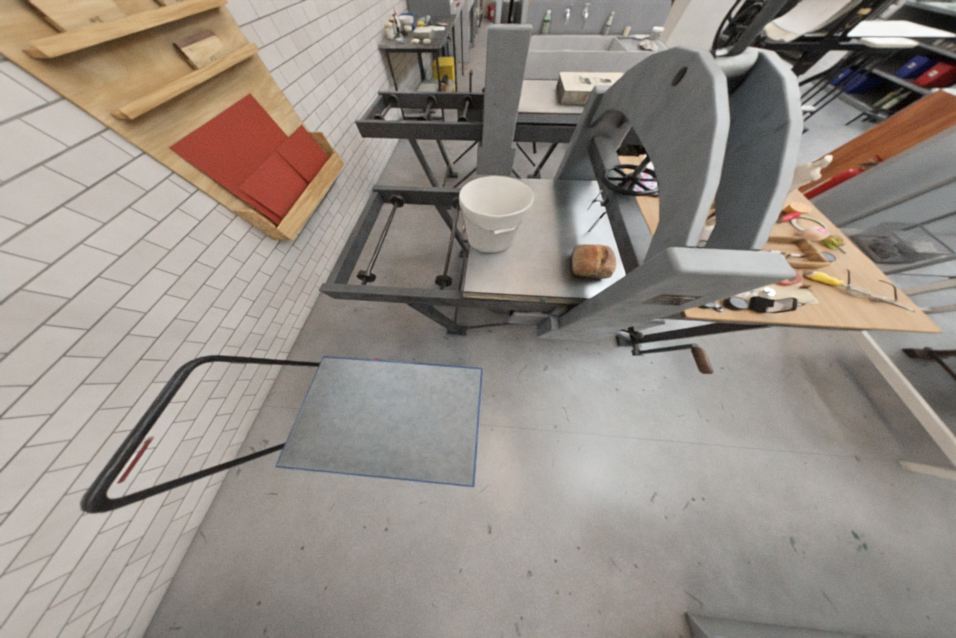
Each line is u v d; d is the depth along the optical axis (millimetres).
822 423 1268
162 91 782
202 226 984
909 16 3009
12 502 623
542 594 962
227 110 1021
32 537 658
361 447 734
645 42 2050
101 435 765
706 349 1490
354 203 2092
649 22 2224
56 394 674
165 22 774
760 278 402
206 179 970
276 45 1231
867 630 904
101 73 690
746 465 1177
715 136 390
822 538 1037
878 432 1243
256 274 1241
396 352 1505
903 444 1214
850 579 973
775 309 632
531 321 1084
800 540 1035
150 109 795
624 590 965
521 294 807
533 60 2135
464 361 1469
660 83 531
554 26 2295
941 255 1472
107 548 802
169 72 832
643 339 1389
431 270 1851
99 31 649
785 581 972
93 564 774
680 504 1103
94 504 409
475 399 803
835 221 1932
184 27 860
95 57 677
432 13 2855
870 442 1221
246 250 1177
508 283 827
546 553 1024
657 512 1089
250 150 1120
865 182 1572
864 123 3017
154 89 800
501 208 879
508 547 1035
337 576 996
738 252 416
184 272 939
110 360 769
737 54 431
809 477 1149
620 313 658
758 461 1185
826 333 1536
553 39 2335
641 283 488
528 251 905
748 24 2833
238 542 1054
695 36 3521
